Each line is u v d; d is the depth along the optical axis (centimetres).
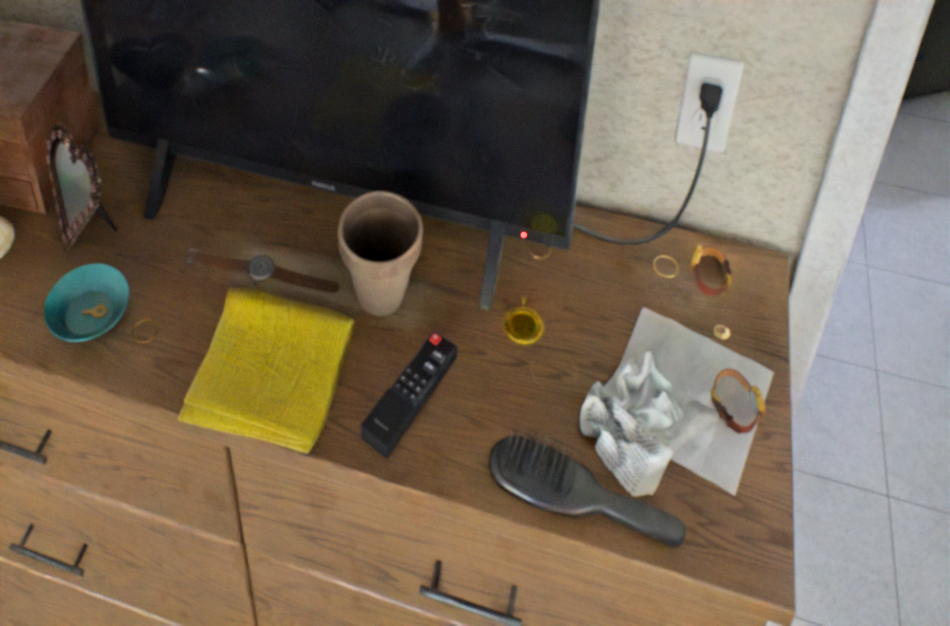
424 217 137.0
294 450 112.5
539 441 112.6
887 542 199.2
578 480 107.0
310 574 129.0
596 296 126.8
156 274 130.9
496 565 114.1
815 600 191.5
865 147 119.7
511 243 133.4
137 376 119.8
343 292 128.1
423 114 121.3
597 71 127.7
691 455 110.8
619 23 123.0
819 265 131.0
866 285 244.5
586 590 111.0
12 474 141.1
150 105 135.8
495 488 108.7
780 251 133.5
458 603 113.7
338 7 116.9
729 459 110.4
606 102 129.8
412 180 127.7
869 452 213.1
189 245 134.3
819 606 190.7
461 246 133.2
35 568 155.7
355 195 132.5
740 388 116.7
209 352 120.4
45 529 147.1
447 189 126.6
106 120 140.4
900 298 241.5
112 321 122.9
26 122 130.5
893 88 114.6
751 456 110.8
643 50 123.9
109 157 146.6
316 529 122.5
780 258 130.6
